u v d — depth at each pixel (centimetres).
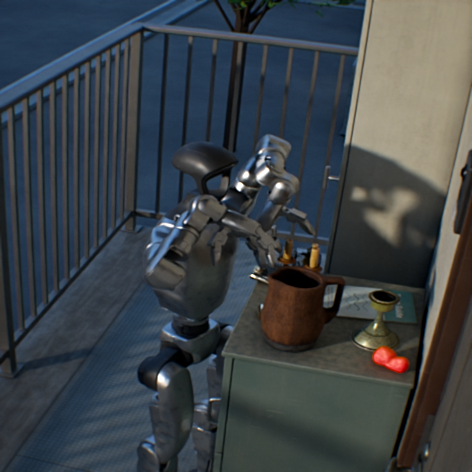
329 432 185.6
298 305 174.5
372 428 182.4
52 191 323.0
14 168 283.7
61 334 340.2
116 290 374.2
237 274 394.7
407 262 233.9
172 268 175.0
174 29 367.5
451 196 201.7
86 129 342.3
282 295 174.7
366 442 184.9
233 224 183.2
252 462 195.6
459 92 206.3
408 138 215.6
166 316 358.1
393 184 223.1
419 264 233.4
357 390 178.0
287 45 360.1
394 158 219.3
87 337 339.7
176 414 215.5
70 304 361.0
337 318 195.1
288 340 178.6
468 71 203.1
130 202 419.0
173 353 216.4
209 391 240.6
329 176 231.5
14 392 303.9
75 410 297.7
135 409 301.0
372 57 206.9
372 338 184.5
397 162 219.7
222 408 189.1
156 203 417.6
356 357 181.3
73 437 284.5
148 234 424.9
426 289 226.2
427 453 142.9
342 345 185.1
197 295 205.9
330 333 189.2
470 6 194.8
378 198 226.1
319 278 178.9
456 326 137.8
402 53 204.6
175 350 217.4
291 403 183.7
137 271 390.7
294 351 181.1
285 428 187.8
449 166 216.9
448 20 197.8
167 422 217.7
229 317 360.9
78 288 373.4
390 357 176.5
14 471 266.7
